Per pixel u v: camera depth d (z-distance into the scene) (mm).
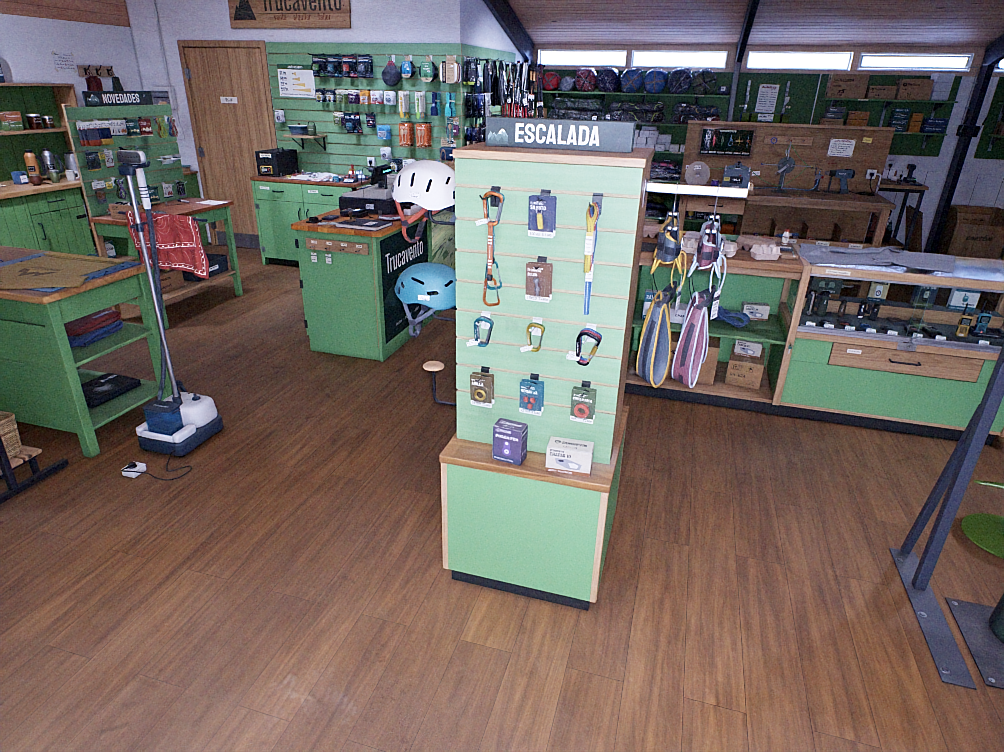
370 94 6024
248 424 3558
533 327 2060
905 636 2269
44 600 2341
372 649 2170
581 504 2136
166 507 2860
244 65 6340
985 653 2200
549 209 1844
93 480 3038
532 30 7356
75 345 3198
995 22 6003
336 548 2633
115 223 4548
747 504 2970
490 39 6443
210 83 6524
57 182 5511
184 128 6820
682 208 5876
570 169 1830
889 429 3636
